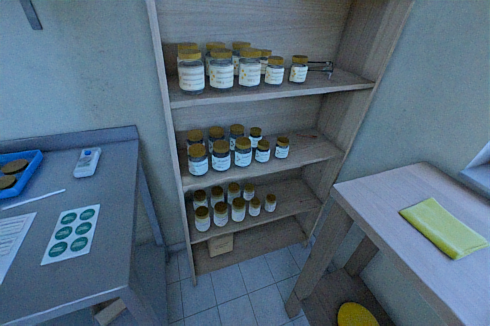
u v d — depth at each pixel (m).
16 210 0.580
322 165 1.177
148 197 1.015
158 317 0.975
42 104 0.713
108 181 0.680
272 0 0.755
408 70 0.763
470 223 0.541
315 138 1.098
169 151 0.980
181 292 1.243
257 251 1.331
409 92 0.771
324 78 0.824
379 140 0.910
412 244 0.487
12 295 0.421
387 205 0.578
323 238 0.759
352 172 1.077
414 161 0.789
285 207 1.187
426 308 0.827
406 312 0.910
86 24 0.635
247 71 0.650
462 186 0.650
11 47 0.609
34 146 0.765
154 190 1.081
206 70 0.738
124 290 0.448
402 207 0.574
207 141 1.006
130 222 0.563
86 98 0.746
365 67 0.841
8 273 0.453
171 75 0.780
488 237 0.510
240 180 1.238
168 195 1.132
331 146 1.043
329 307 0.988
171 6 0.669
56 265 0.469
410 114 0.778
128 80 0.757
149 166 0.990
